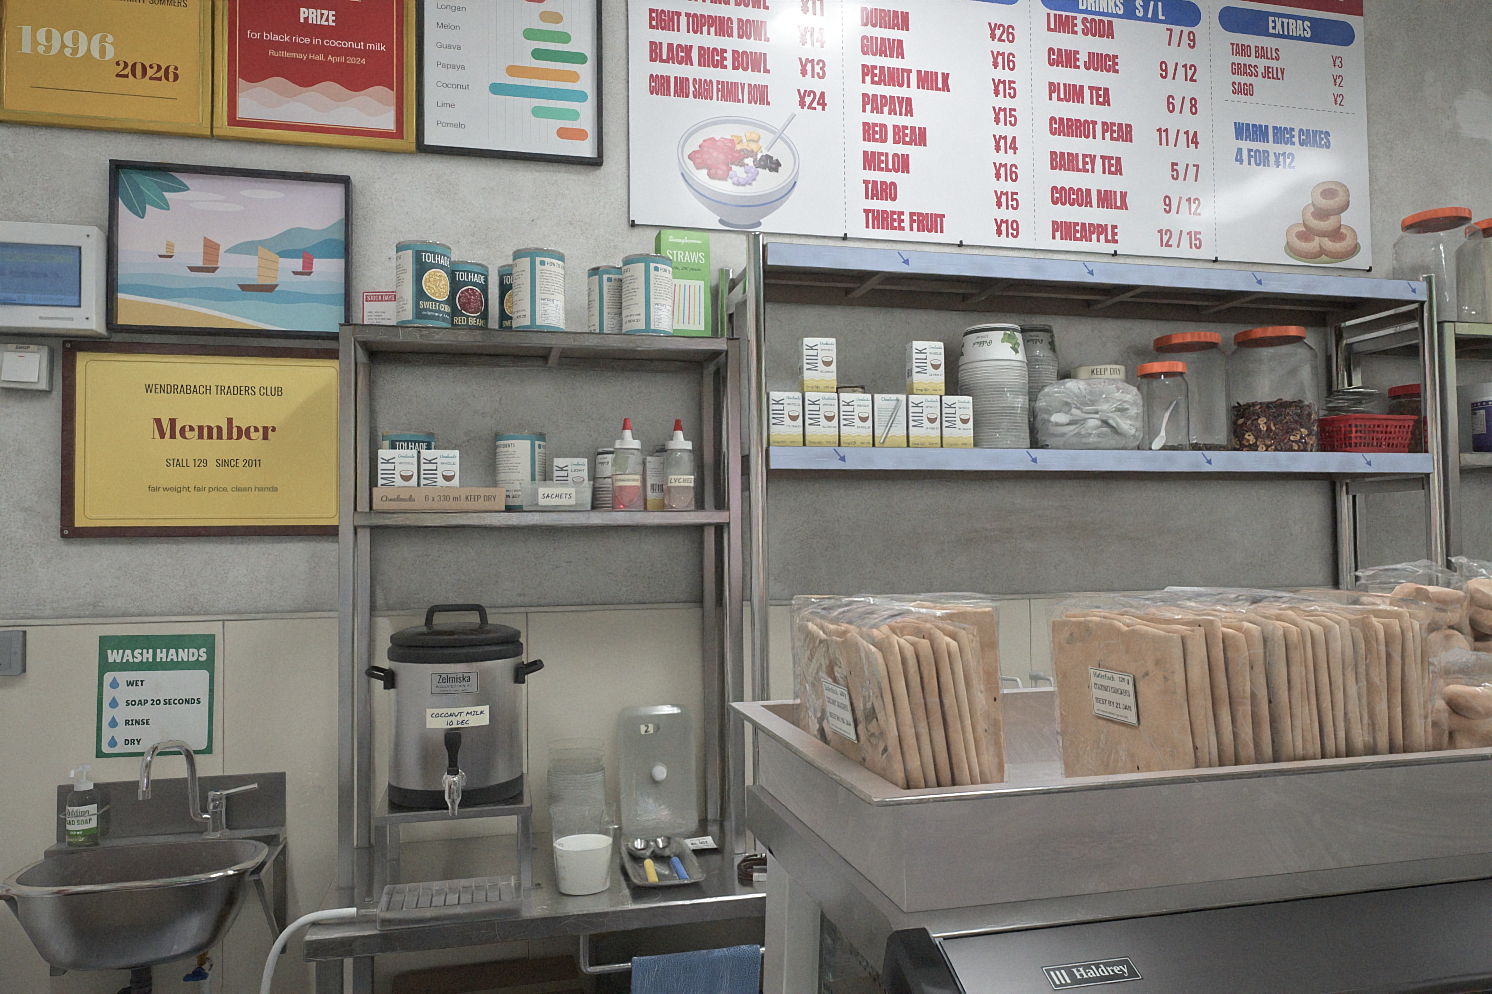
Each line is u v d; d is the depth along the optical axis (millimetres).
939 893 570
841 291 2419
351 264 2163
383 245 2196
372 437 2176
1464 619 893
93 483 2040
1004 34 2557
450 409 2216
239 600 2103
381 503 1909
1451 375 2456
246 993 2071
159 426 2072
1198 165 2676
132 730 2039
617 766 2264
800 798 758
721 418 2313
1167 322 2646
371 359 2144
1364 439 2459
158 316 2072
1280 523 2704
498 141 2253
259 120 2138
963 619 840
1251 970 548
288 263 2133
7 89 2030
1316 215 2758
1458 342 2733
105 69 2073
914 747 588
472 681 1843
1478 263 2642
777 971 780
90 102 2064
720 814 2314
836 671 656
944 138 2507
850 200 2443
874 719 602
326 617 2131
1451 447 2448
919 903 568
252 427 2113
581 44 2304
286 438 2128
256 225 2122
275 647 2109
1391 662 680
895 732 589
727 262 2375
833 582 2406
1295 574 2709
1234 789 616
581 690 2252
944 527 2477
